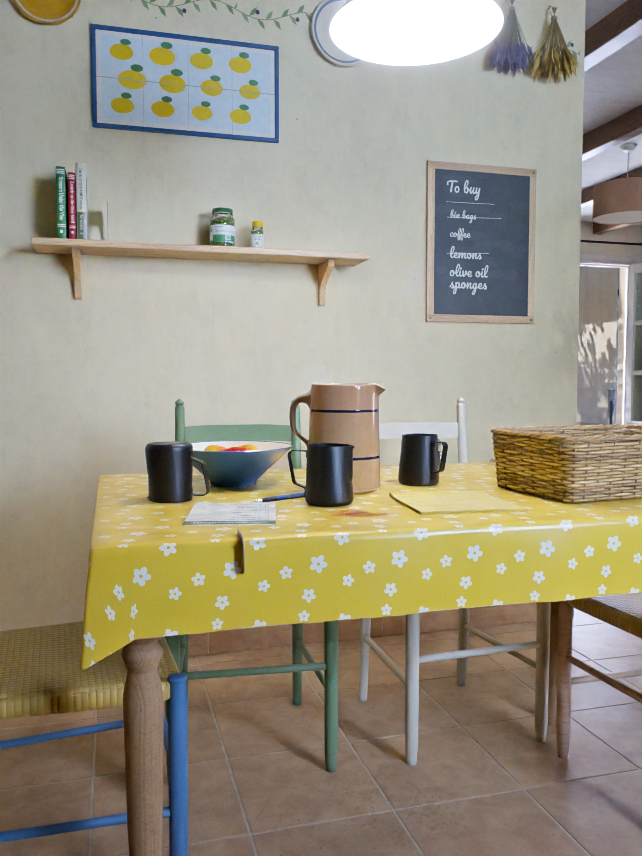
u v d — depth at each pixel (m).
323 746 2.006
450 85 2.796
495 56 2.763
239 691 2.355
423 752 1.970
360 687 2.279
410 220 2.786
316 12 2.617
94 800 1.746
